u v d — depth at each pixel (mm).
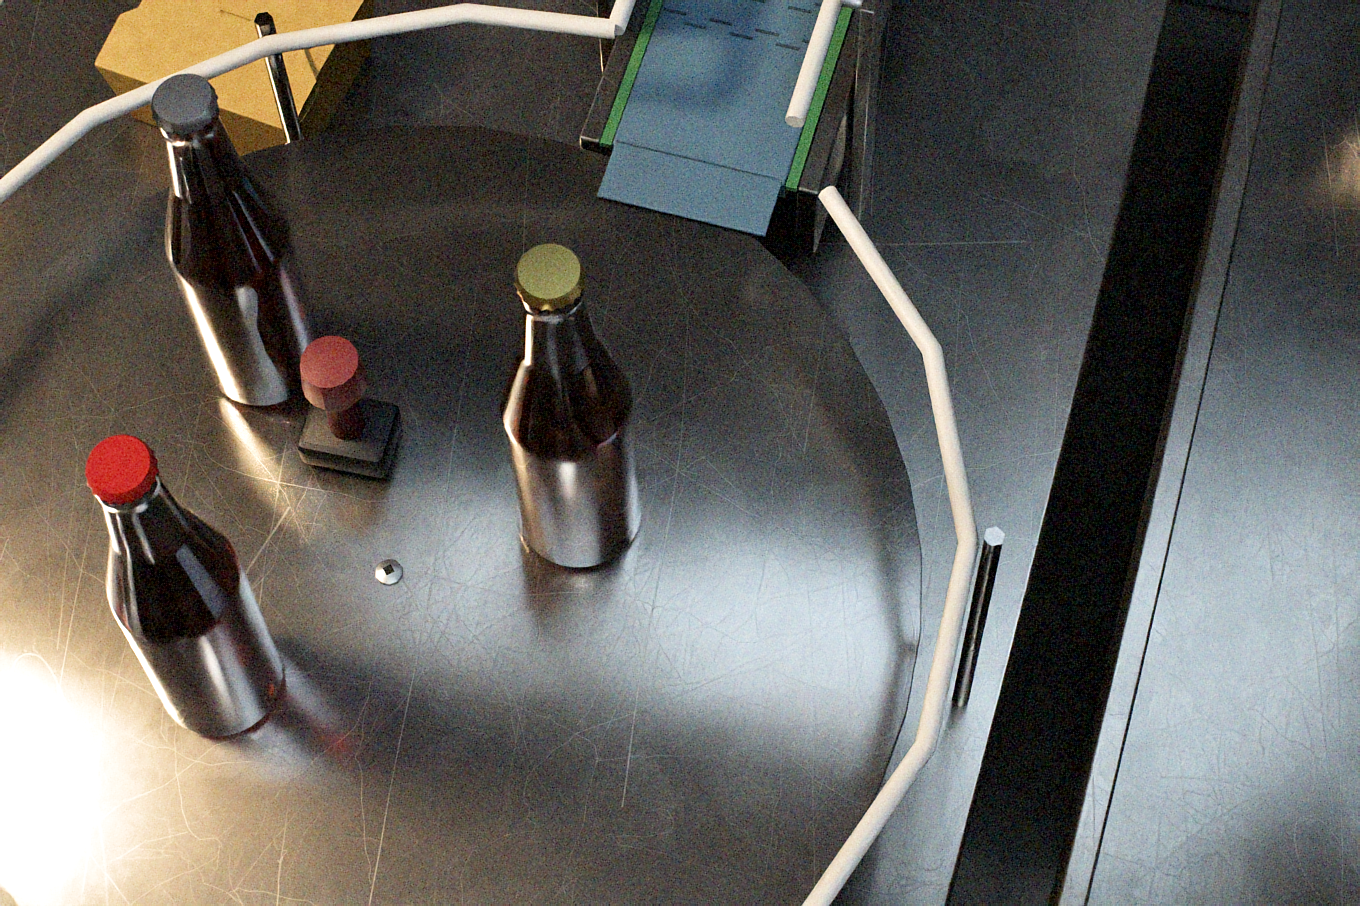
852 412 1273
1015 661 2259
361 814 1183
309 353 1198
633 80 1365
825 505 1250
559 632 1223
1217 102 2526
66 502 1260
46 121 1519
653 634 1221
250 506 1257
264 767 1194
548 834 1177
